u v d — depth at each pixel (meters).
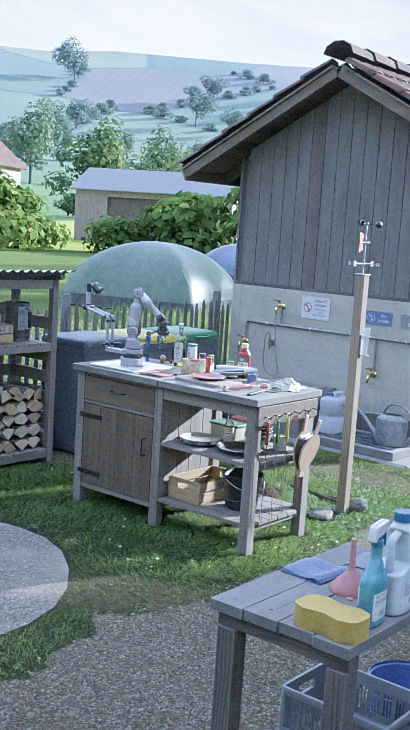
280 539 5.459
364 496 6.434
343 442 6.023
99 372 5.736
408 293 7.962
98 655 3.879
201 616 4.334
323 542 5.486
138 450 5.620
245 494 5.135
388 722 2.957
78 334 7.113
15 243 45.470
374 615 2.463
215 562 5.020
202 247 49.070
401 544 2.576
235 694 2.642
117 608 4.362
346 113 8.211
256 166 8.847
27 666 3.745
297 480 5.415
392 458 7.530
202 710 3.492
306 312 8.605
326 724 2.424
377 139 8.041
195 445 5.480
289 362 8.768
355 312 5.903
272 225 8.779
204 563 5.002
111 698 3.537
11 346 6.481
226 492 5.420
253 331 9.003
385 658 4.023
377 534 2.442
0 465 6.688
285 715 2.886
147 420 5.557
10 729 3.279
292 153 8.588
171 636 4.094
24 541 5.166
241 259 9.043
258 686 3.701
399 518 2.567
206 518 5.734
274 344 8.854
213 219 49.432
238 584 4.753
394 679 3.407
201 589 4.621
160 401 5.479
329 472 7.072
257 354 8.992
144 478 5.605
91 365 5.824
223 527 5.642
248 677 3.766
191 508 5.394
